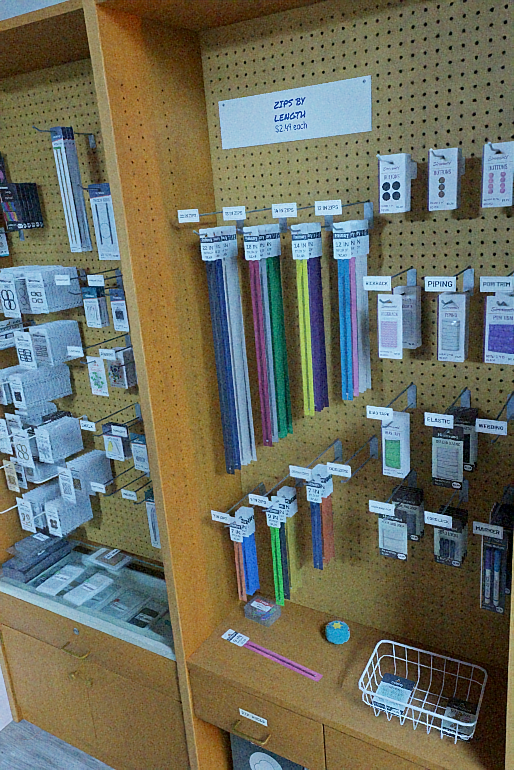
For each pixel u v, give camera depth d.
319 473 1.605
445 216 1.377
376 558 1.741
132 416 2.082
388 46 1.342
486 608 1.442
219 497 1.822
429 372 1.501
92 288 1.818
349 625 1.839
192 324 1.636
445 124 1.324
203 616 1.809
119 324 1.779
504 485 1.489
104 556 2.253
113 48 1.322
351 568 1.797
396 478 1.634
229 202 1.648
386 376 1.562
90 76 1.760
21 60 1.716
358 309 1.452
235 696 1.695
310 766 1.621
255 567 1.875
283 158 1.533
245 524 1.793
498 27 1.227
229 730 1.751
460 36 1.264
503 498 1.426
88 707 2.103
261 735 1.686
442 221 1.384
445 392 1.496
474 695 1.567
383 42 1.340
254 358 1.755
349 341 1.417
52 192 1.967
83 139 1.840
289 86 1.473
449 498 1.573
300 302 1.452
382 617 1.791
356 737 1.501
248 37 1.490
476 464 1.486
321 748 1.580
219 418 1.783
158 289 1.510
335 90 1.418
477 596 1.614
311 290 1.464
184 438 1.652
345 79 1.403
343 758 1.550
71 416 2.209
